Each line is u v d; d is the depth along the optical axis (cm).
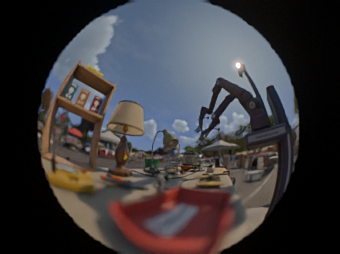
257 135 34.3
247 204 69.7
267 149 316.7
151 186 32.8
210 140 4699.1
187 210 14.8
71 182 9.4
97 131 38.7
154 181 41.3
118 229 6.0
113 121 42.3
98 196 13.7
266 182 106.6
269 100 37.0
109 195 16.7
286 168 13.5
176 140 69.6
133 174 50.4
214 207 14.3
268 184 90.3
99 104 41.3
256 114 36.0
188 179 46.8
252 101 37.1
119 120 42.5
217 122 78.5
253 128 39.1
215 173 55.9
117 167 43.2
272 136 25.5
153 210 14.0
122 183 25.4
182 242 5.0
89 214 5.9
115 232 5.0
